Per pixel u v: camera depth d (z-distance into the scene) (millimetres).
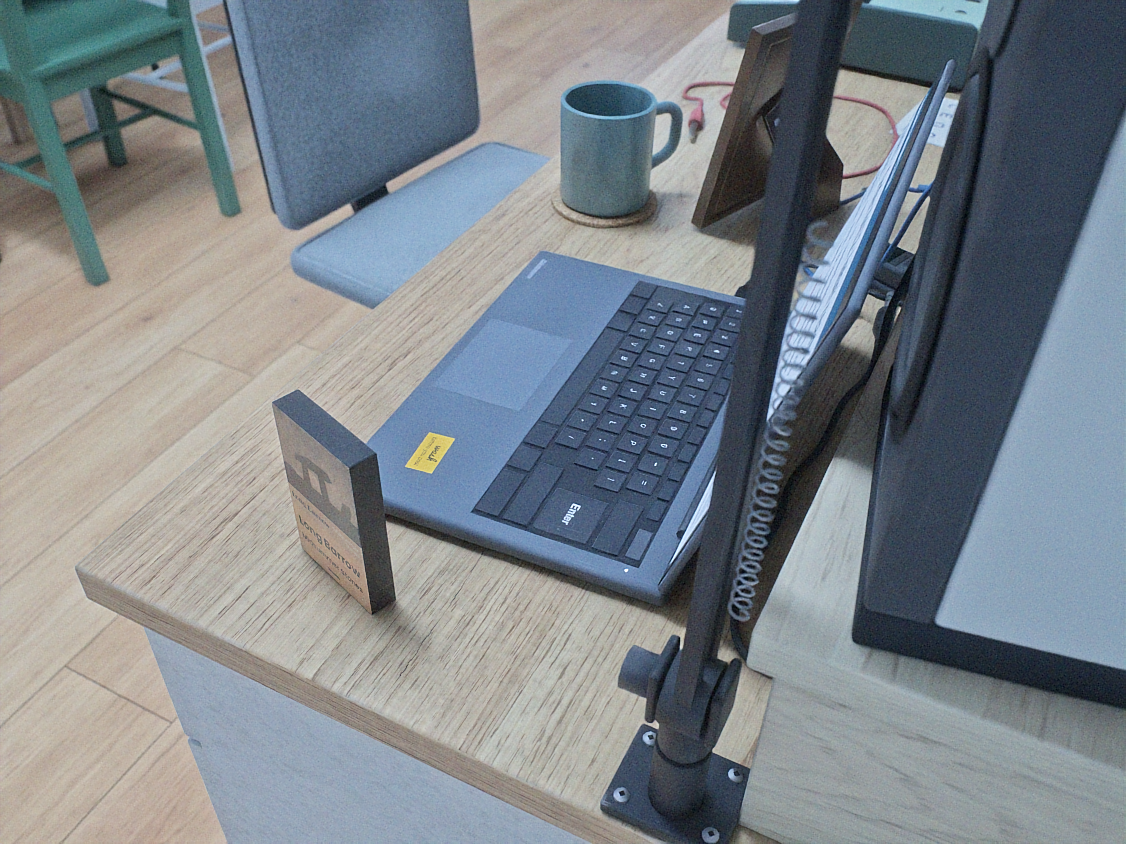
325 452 510
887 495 358
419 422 672
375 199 1613
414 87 1506
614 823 478
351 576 563
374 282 1362
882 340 600
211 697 647
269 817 725
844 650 374
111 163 2613
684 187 964
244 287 2186
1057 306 271
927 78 1156
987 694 360
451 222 1468
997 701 358
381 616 568
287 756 646
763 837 472
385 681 535
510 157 1636
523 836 560
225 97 2958
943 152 384
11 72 1922
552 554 586
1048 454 299
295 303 2142
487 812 563
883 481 386
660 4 3645
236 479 650
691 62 1208
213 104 2275
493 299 813
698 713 411
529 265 824
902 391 339
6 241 2322
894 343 523
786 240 299
